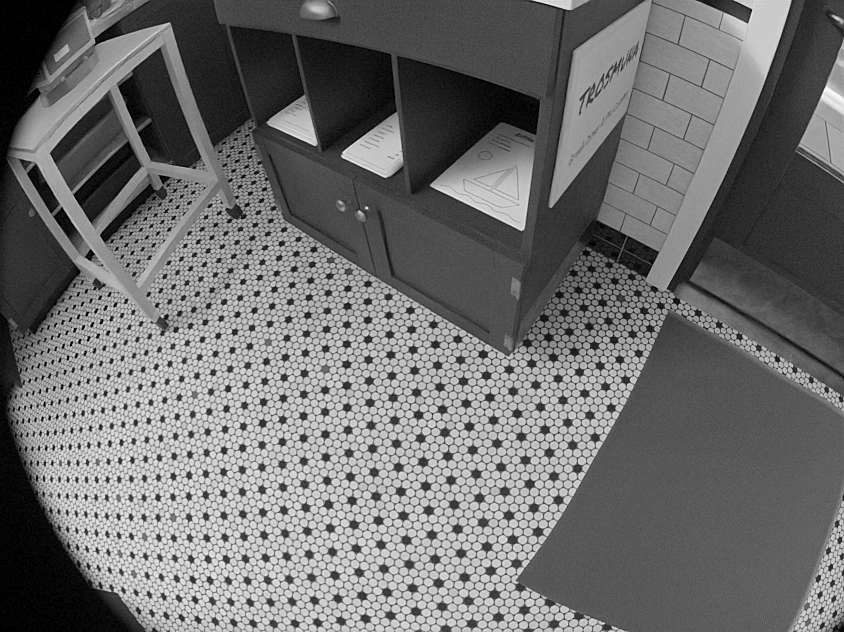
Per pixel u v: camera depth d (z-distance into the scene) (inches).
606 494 39.69
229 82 64.75
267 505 37.76
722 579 33.26
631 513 38.44
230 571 32.86
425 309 51.65
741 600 31.41
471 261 36.96
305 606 32.01
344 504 38.72
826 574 31.03
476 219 35.10
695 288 53.95
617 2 23.14
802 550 33.50
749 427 43.05
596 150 35.85
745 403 44.77
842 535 33.57
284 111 43.53
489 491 40.22
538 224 30.75
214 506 36.78
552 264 41.28
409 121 31.24
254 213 60.06
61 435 37.24
